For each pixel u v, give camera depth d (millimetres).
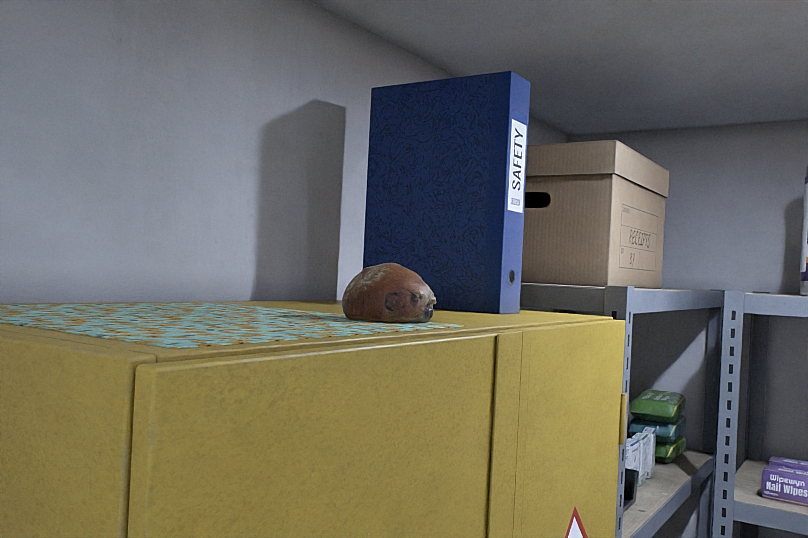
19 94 808
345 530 549
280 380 482
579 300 1228
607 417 1087
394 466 602
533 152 1349
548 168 1332
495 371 752
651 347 2078
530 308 2033
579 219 1300
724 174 1983
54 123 844
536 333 844
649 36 1299
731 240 1969
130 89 927
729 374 1531
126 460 408
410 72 1471
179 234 1001
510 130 1070
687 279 2029
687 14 1184
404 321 761
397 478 607
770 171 1921
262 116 1126
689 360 2020
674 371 2041
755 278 1934
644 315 2091
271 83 1139
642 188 1432
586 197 1295
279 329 618
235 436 450
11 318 597
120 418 409
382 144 1188
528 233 1354
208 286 1049
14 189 808
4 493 473
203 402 427
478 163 1090
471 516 724
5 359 477
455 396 686
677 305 1496
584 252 1294
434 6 1204
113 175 912
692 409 2012
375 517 582
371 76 1360
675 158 2055
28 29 814
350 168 1318
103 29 892
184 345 466
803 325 1869
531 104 1850
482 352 730
